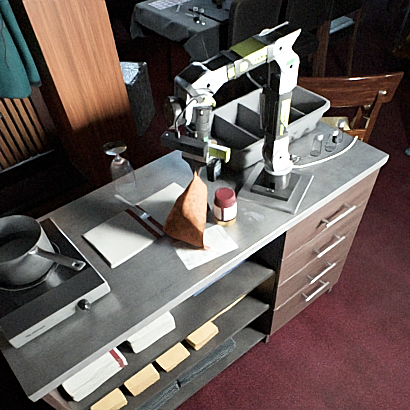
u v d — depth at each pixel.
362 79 1.730
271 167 1.204
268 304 1.658
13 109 1.944
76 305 0.991
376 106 1.861
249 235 1.171
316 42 3.039
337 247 1.692
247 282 1.418
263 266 1.461
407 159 2.836
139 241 1.166
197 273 1.089
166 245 1.158
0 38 1.581
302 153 1.412
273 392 1.807
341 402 1.768
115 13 3.680
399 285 2.153
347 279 2.191
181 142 0.907
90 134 2.102
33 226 1.044
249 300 1.674
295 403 1.772
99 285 1.003
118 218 1.233
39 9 1.598
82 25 1.740
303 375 1.853
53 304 0.968
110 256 1.134
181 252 1.138
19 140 2.058
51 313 0.954
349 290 2.144
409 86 3.477
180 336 1.290
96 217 1.243
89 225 1.221
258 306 1.654
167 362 1.482
